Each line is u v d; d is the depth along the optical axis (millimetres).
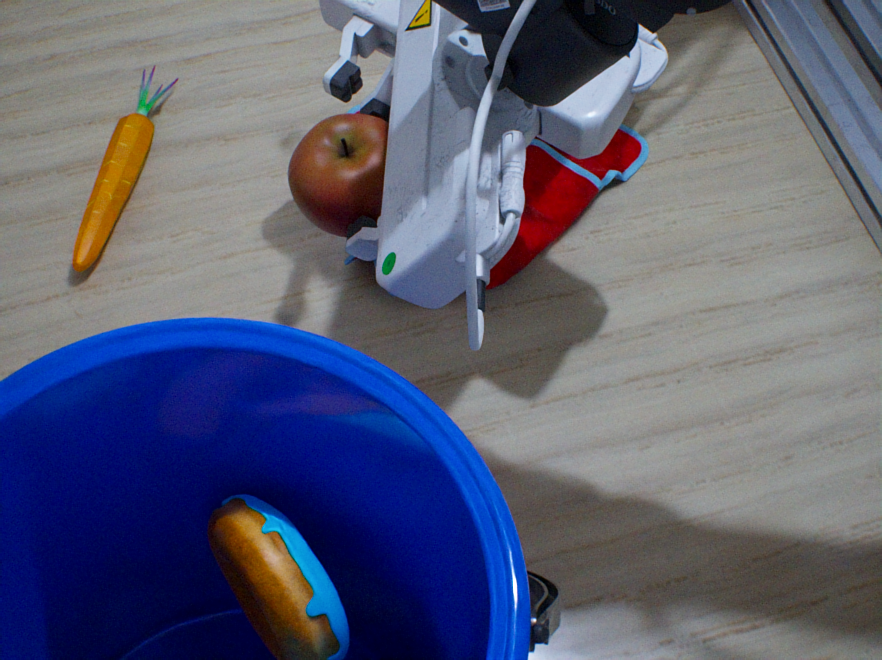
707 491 880
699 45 1115
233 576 703
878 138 1011
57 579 694
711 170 1037
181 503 713
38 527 656
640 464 890
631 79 776
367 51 820
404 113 716
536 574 682
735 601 837
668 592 839
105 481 672
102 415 634
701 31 1124
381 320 946
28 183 1004
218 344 615
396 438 613
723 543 859
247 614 711
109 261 966
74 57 1080
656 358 937
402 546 678
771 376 933
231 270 966
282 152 1030
